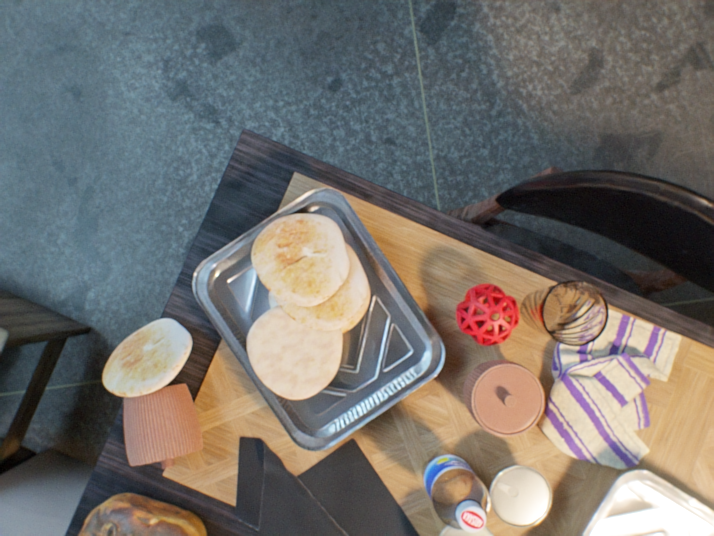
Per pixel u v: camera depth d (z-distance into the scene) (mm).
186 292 1049
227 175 1056
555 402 1025
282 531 1033
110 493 1038
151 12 1787
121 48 1783
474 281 1054
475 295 984
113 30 1784
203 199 1774
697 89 1804
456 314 1005
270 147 1058
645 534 1045
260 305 1048
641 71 1803
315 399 1044
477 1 1802
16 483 1476
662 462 1050
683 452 1051
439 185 1785
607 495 989
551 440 1028
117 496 1019
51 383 1754
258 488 1038
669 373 1046
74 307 1761
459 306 998
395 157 1786
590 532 994
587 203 1039
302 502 1031
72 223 1767
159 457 937
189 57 1785
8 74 1776
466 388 992
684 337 1057
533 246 1328
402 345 1049
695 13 1810
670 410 1053
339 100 1788
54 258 1764
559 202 1050
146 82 1781
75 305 1761
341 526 1038
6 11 1781
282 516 1035
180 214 1772
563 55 1801
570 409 1022
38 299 1760
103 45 1782
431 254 1054
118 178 1773
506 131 1792
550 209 1097
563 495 1046
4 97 1774
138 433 945
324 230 986
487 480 1045
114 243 1767
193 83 1783
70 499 1507
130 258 1767
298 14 1793
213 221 1053
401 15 1797
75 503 1498
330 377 987
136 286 1765
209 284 1022
